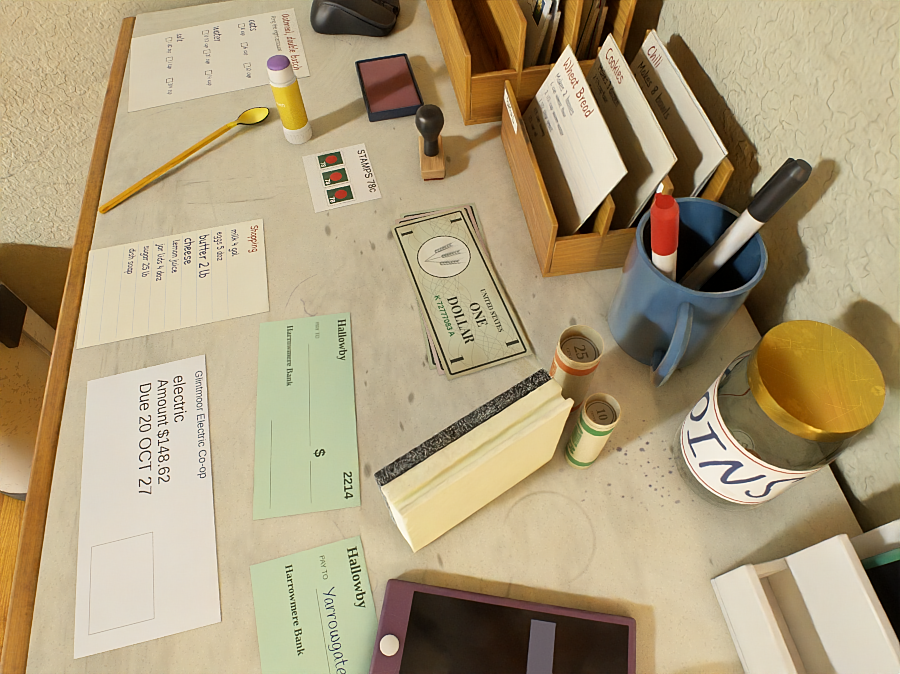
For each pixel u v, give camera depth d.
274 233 0.498
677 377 0.422
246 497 0.380
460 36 0.518
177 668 0.328
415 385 0.422
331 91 0.598
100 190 0.531
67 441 0.402
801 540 0.361
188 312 0.456
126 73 0.622
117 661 0.330
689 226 0.402
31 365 0.934
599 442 0.345
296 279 0.472
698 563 0.355
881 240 0.326
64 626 0.340
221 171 0.539
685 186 0.433
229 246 0.491
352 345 0.440
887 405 0.341
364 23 0.632
